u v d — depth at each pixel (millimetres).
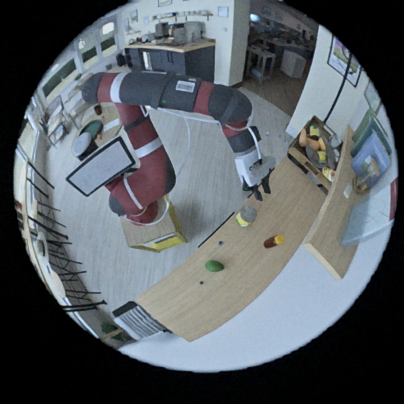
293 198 836
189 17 1427
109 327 671
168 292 622
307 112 1577
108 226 1476
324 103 1273
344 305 103
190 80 306
